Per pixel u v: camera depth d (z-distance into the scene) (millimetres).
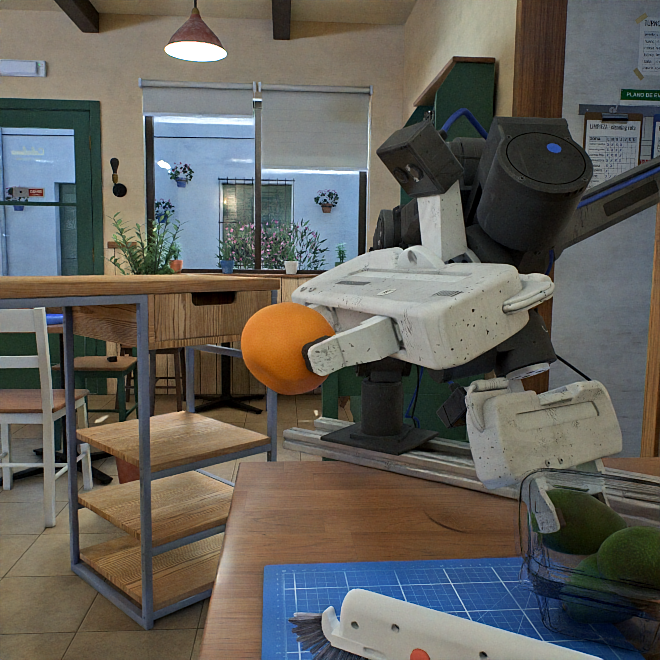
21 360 2486
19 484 3015
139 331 1765
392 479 935
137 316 1767
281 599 599
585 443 612
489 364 607
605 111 2493
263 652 518
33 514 2671
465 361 342
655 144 2503
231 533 747
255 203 4960
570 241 615
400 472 957
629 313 2593
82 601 2006
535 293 353
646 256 2572
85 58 4686
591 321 2585
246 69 4776
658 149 2507
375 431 1007
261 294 2037
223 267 4897
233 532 749
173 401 4768
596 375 2611
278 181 10359
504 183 396
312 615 505
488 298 346
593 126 2477
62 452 3510
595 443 623
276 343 380
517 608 588
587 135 2480
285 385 392
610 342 2600
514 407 562
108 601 2008
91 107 4715
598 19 2456
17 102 4674
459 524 780
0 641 1794
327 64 4814
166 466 1853
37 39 4648
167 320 1811
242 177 10311
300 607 585
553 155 401
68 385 2120
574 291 2566
